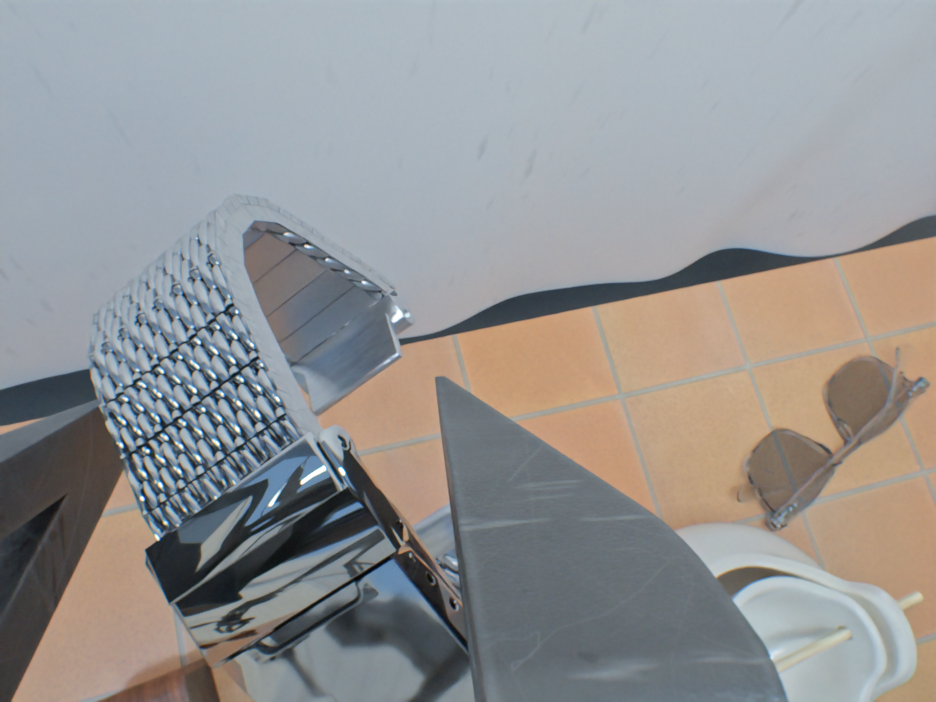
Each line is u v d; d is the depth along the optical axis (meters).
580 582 0.063
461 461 0.089
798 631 0.321
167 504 0.112
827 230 0.476
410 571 0.103
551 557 0.067
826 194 0.438
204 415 0.111
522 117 0.263
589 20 0.227
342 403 0.441
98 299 0.349
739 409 0.473
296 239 0.143
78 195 0.264
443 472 0.437
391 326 0.162
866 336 0.501
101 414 0.121
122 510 0.408
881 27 0.272
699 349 0.482
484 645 0.056
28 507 0.104
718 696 0.051
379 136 0.252
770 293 0.500
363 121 0.243
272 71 0.212
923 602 0.453
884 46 0.285
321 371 0.167
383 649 0.107
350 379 0.161
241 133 0.237
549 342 0.469
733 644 0.054
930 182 0.427
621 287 0.776
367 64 0.217
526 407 0.455
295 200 0.281
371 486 0.105
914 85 0.344
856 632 0.297
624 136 0.312
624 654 0.054
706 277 0.816
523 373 0.461
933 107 0.359
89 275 0.324
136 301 0.124
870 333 0.502
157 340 0.116
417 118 0.246
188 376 0.113
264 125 0.235
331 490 0.101
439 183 0.289
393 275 0.365
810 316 0.499
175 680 0.326
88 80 0.207
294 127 0.238
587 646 0.055
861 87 0.316
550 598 0.061
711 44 0.263
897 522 0.466
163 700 0.322
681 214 0.401
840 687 0.301
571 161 0.319
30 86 0.208
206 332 0.112
